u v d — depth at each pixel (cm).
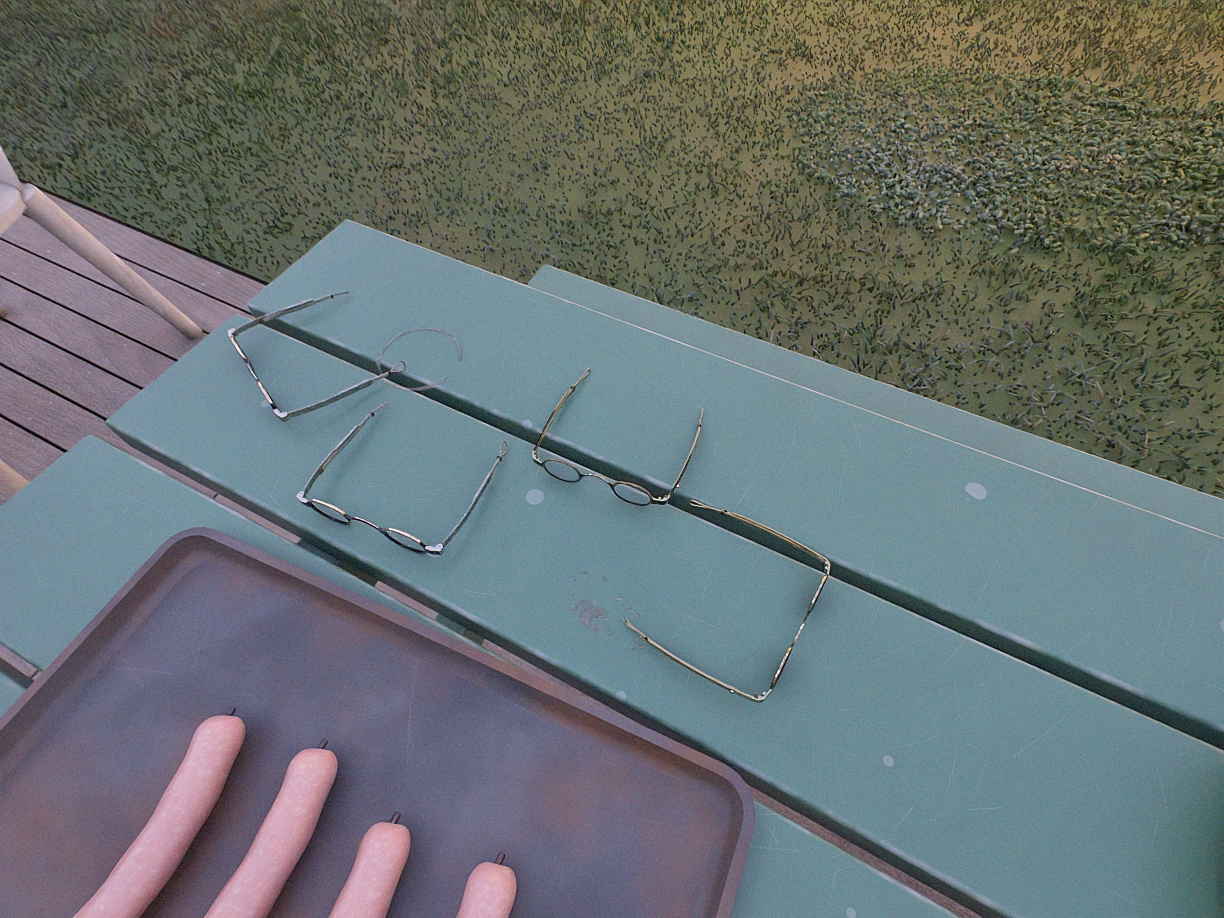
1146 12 233.6
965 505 45.8
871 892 33.6
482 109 209.6
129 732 38.3
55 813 36.1
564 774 36.6
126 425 50.9
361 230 63.5
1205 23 225.9
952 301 156.7
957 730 37.7
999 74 212.6
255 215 181.2
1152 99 203.3
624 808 35.6
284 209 182.6
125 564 44.4
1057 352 148.8
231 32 235.1
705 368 53.1
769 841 34.8
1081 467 81.4
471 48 231.3
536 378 52.8
